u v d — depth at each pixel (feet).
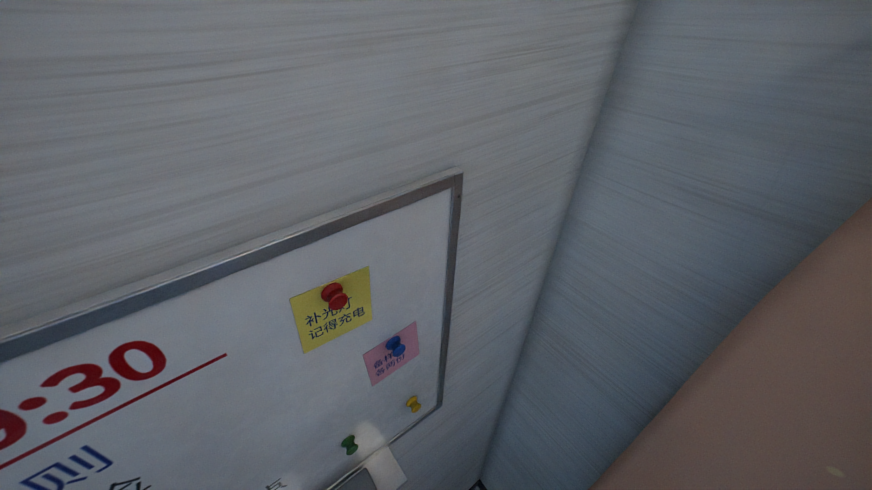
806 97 1.197
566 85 1.456
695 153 1.477
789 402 1.349
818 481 1.395
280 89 0.803
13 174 0.630
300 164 0.928
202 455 1.225
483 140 1.320
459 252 1.623
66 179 0.669
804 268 1.179
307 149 0.918
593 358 2.378
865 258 1.072
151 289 0.812
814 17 1.135
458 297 1.845
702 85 1.383
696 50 1.362
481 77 1.151
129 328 0.842
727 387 1.508
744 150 1.354
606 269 2.034
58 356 0.786
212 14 0.668
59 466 0.929
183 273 0.851
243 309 1.009
